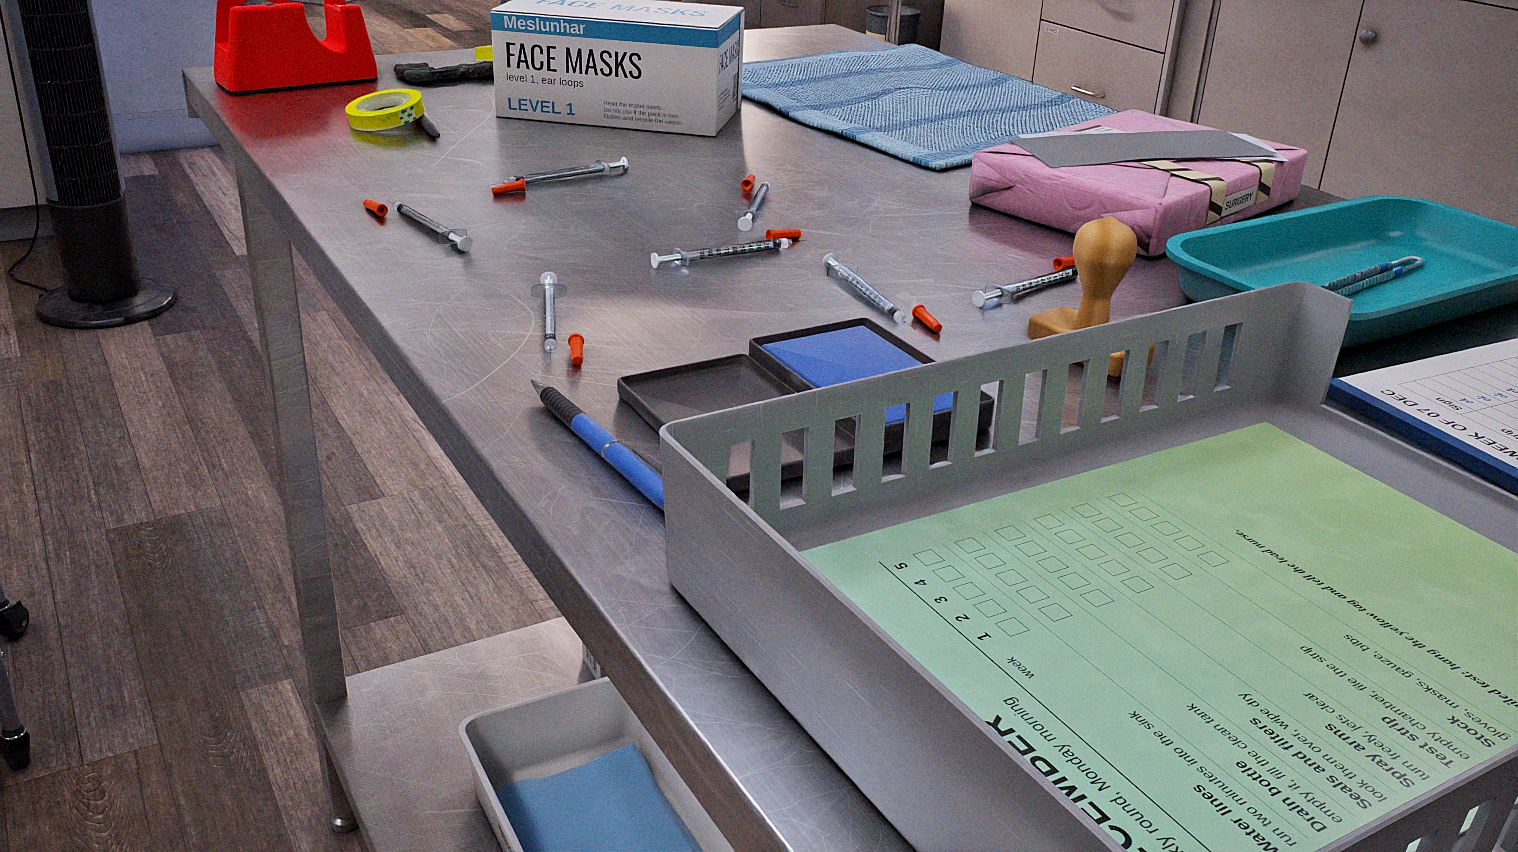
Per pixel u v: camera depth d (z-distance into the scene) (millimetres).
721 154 1017
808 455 510
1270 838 384
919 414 533
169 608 1977
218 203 3636
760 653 438
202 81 1155
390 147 998
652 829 1330
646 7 1088
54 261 3204
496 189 902
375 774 1397
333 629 1464
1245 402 642
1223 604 490
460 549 2151
